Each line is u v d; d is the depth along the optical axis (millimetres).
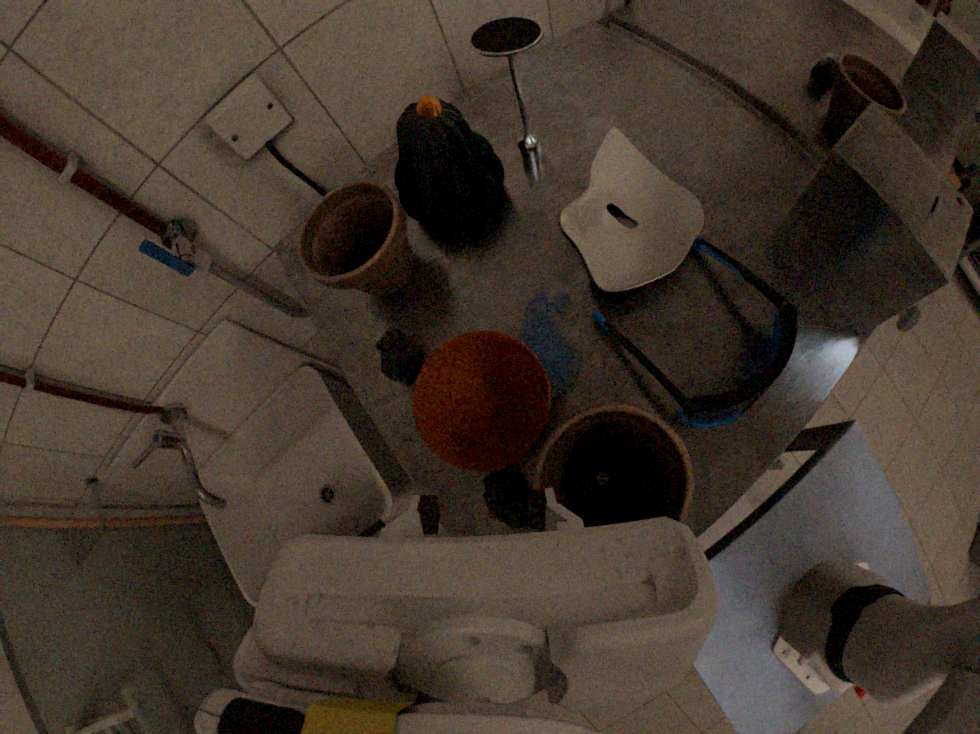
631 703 1075
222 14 269
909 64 333
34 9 112
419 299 435
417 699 1012
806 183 357
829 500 395
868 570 341
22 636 333
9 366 332
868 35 368
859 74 291
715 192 383
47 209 272
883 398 1080
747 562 410
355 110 486
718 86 442
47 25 137
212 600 924
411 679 127
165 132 331
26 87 163
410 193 396
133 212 350
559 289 400
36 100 182
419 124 328
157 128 320
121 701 447
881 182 198
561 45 488
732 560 417
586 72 464
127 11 194
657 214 384
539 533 176
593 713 1097
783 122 388
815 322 326
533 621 131
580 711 1110
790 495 415
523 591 144
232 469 956
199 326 591
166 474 789
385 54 437
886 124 203
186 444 636
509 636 115
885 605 223
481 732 71
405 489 831
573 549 162
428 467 389
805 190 273
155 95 289
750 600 395
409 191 394
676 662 110
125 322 470
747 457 319
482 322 411
